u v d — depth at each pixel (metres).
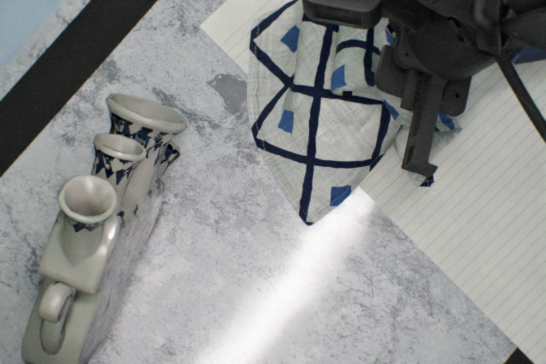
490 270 0.906
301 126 0.893
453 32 0.706
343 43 0.868
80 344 0.778
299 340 0.899
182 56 0.930
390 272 0.906
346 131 0.883
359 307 0.902
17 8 0.086
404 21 0.726
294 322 0.901
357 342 0.898
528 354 0.897
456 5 0.657
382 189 0.915
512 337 0.899
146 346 0.898
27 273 0.905
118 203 0.756
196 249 0.908
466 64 0.727
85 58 0.930
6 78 0.927
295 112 0.894
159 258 0.907
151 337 0.899
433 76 0.753
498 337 0.899
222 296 0.903
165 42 0.932
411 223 0.911
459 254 0.908
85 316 0.775
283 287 0.904
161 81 0.927
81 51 0.930
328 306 0.902
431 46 0.731
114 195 0.718
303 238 0.910
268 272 0.906
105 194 0.724
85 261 0.743
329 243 0.909
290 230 0.911
